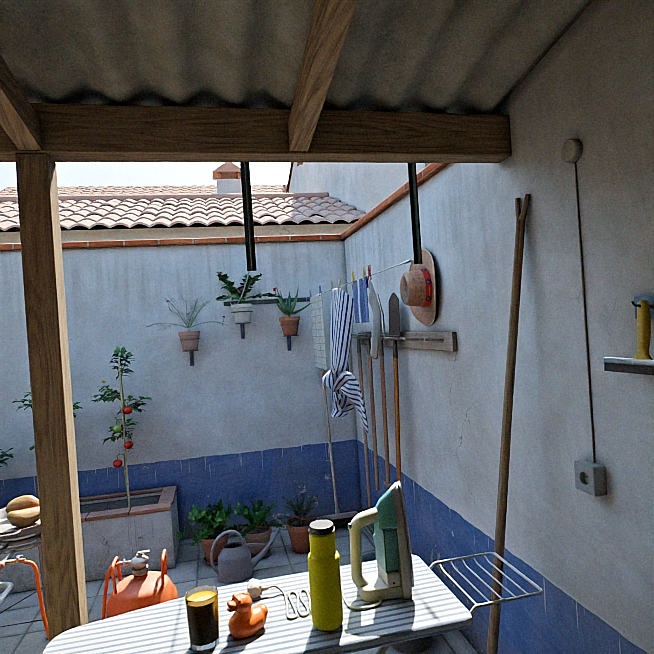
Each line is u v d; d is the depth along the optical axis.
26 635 2.721
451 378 2.423
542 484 1.782
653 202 1.262
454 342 2.338
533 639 1.895
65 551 1.499
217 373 3.949
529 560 1.889
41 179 1.495
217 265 3.957
